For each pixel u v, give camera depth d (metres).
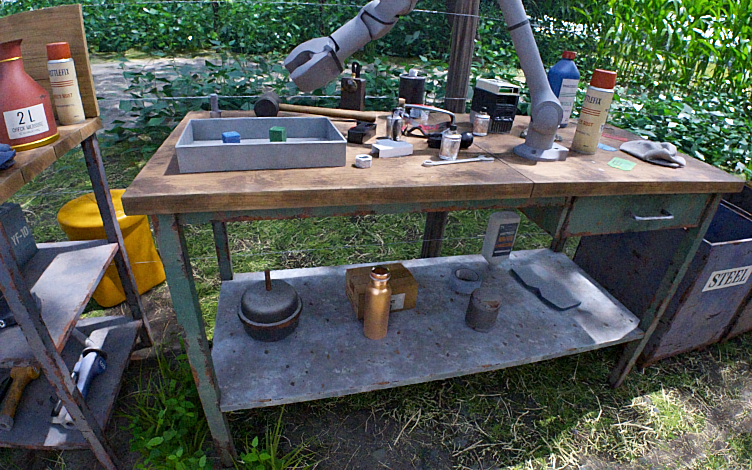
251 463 0.980
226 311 1.173
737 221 1.391
